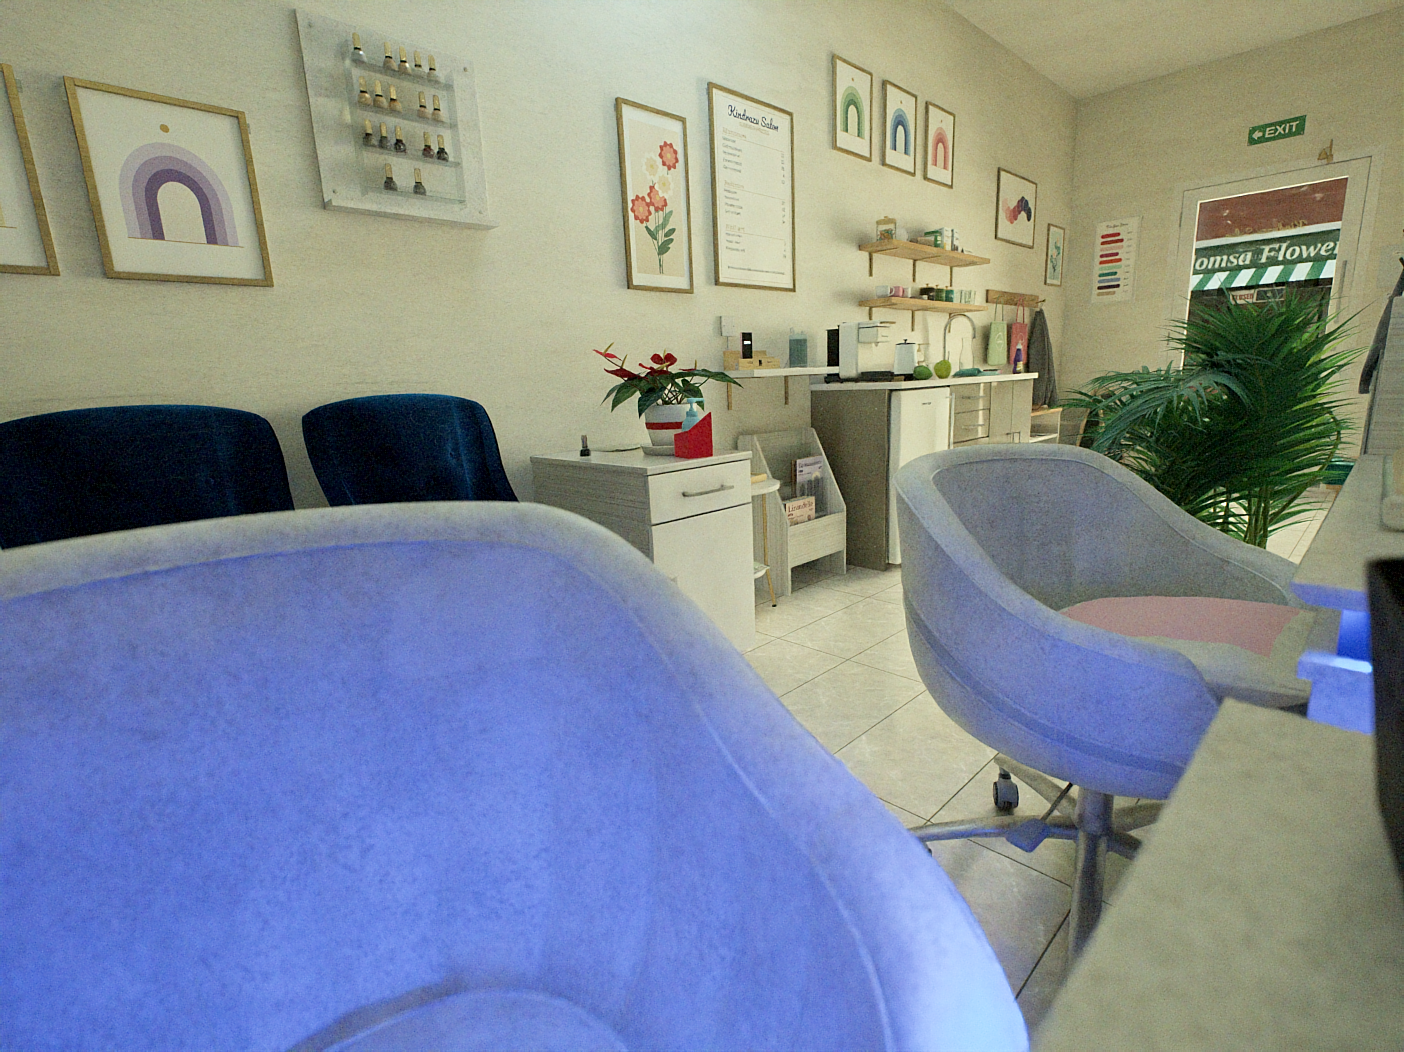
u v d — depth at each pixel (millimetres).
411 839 557
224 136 1664
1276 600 1111
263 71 1712
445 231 2074
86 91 1488
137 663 457
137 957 453
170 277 1621
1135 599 1136
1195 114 4874
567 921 569
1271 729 328
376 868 544
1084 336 5632
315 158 1813
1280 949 207
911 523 1058
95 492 1460
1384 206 4299
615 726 547
